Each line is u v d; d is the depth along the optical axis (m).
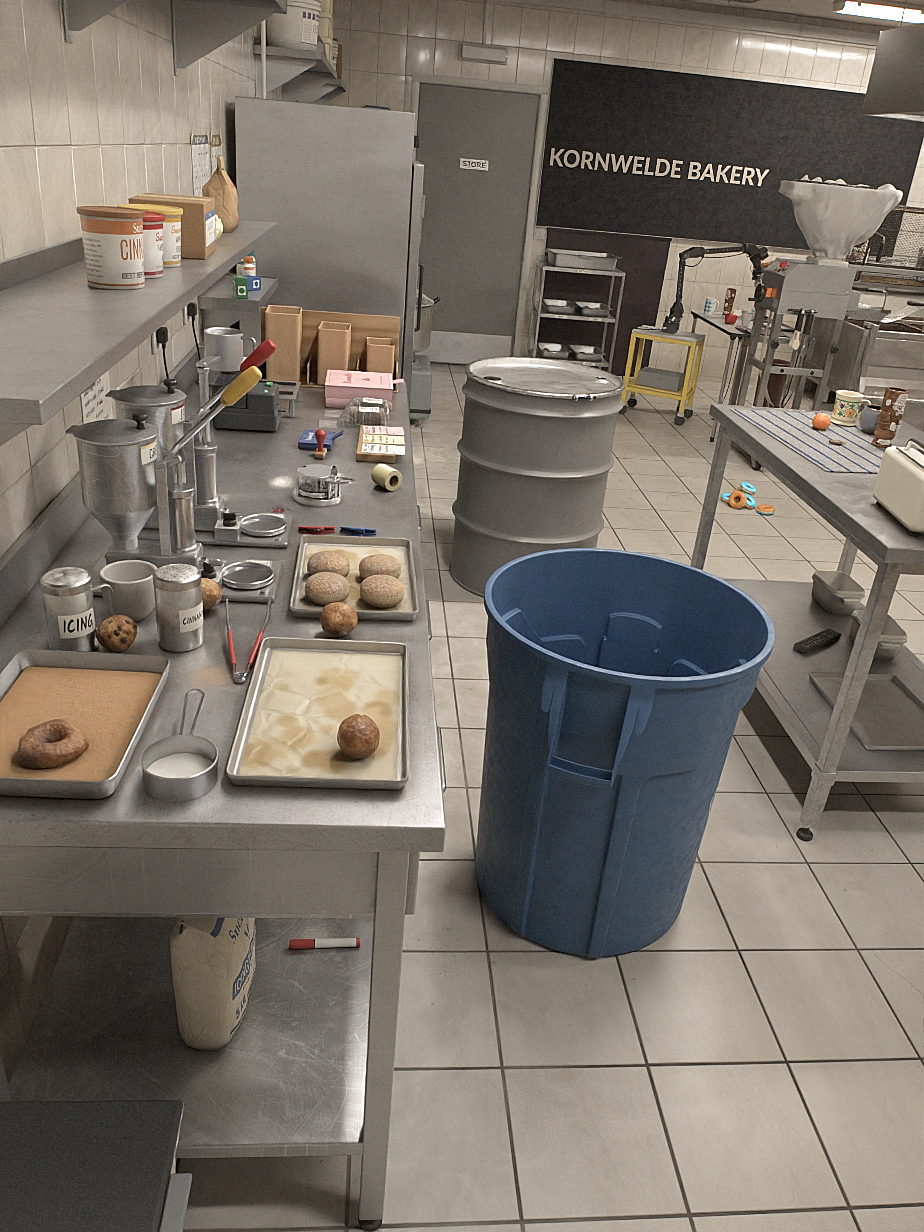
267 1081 1.504
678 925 2.222
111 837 1.075
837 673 2.890
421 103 6.804
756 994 2.055
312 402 2.806
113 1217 1.096
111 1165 1.152
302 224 3.547
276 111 3.364
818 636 3.110
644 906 2.049
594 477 3.570
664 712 1.760
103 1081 1.477
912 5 5.880
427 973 2.029
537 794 1.924
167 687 1.330
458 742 2.830
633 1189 1.635
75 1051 1.521
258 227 2.654
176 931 1.448
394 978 1.260
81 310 1.317
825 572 3.432
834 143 7.129
